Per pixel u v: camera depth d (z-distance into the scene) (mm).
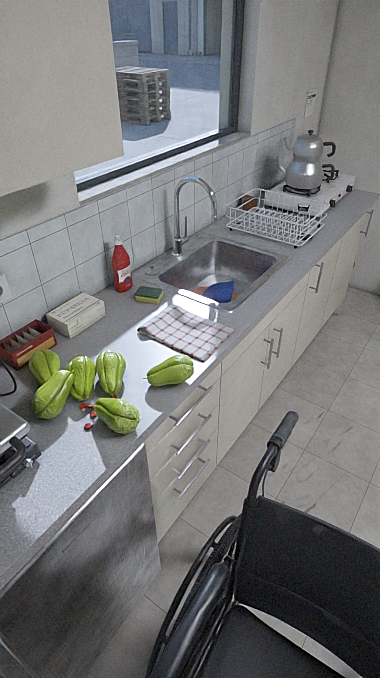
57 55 838
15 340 1329
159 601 1579
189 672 1033
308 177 2145
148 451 1244
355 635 944
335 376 2539
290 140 2574
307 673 996
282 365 2195
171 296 1601
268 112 2235
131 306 1549
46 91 846
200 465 1683
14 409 1152
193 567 1127
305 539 909
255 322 1494
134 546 1315
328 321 2986
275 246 1933
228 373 1567
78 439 1070
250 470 2025
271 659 1018
